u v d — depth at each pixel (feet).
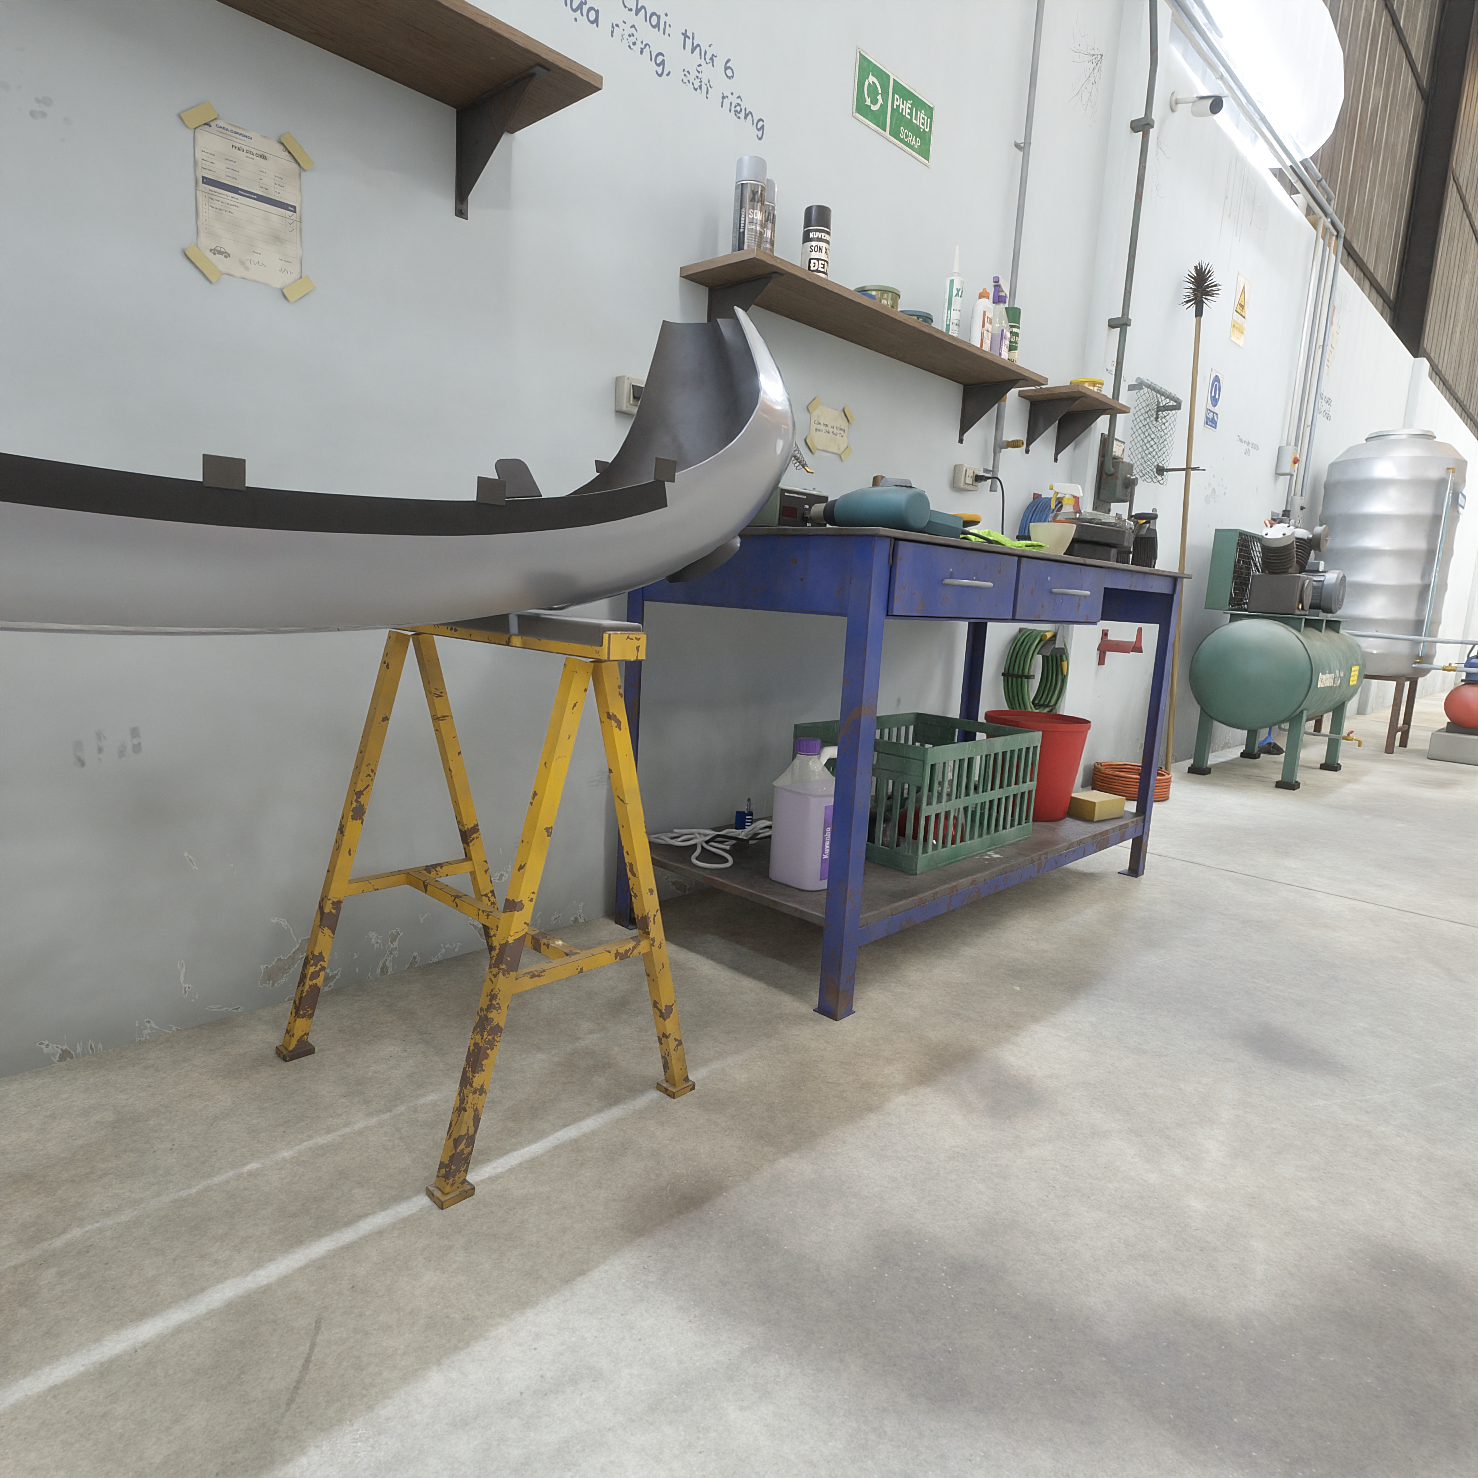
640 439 5.238
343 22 4.513
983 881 6.628
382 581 3.193
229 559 2.818
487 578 3.480
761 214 6.384
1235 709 13.734
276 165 4.680
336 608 3.145
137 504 2.602
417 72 4.927
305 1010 4.750
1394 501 17.887
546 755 3.803
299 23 4.543
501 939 3.770
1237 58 12.961
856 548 5.162
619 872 6.786
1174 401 12.703
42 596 2.554
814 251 7.069
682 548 4.160
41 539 2.479
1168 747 13.584
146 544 2.651
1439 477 17.645
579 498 3.642
